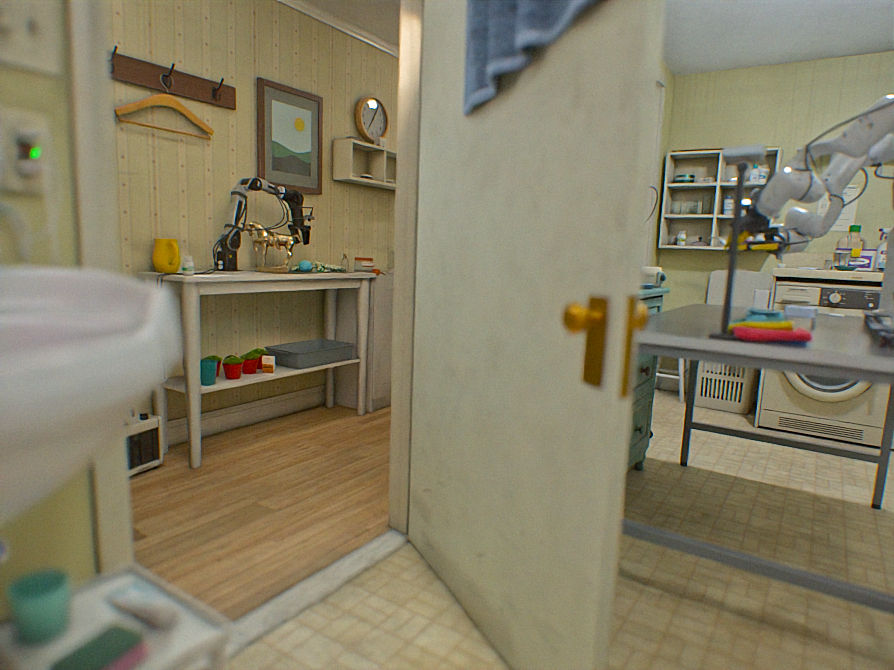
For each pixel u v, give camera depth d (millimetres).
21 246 849
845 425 3062
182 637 738
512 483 1258
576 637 1065
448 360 1538
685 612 1540
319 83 3123
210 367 2428
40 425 453
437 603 1540
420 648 1362
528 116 1156
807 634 1462
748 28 3052
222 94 2629
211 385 2447
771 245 1835
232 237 2475
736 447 2940
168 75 2378
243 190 2512
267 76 2840
